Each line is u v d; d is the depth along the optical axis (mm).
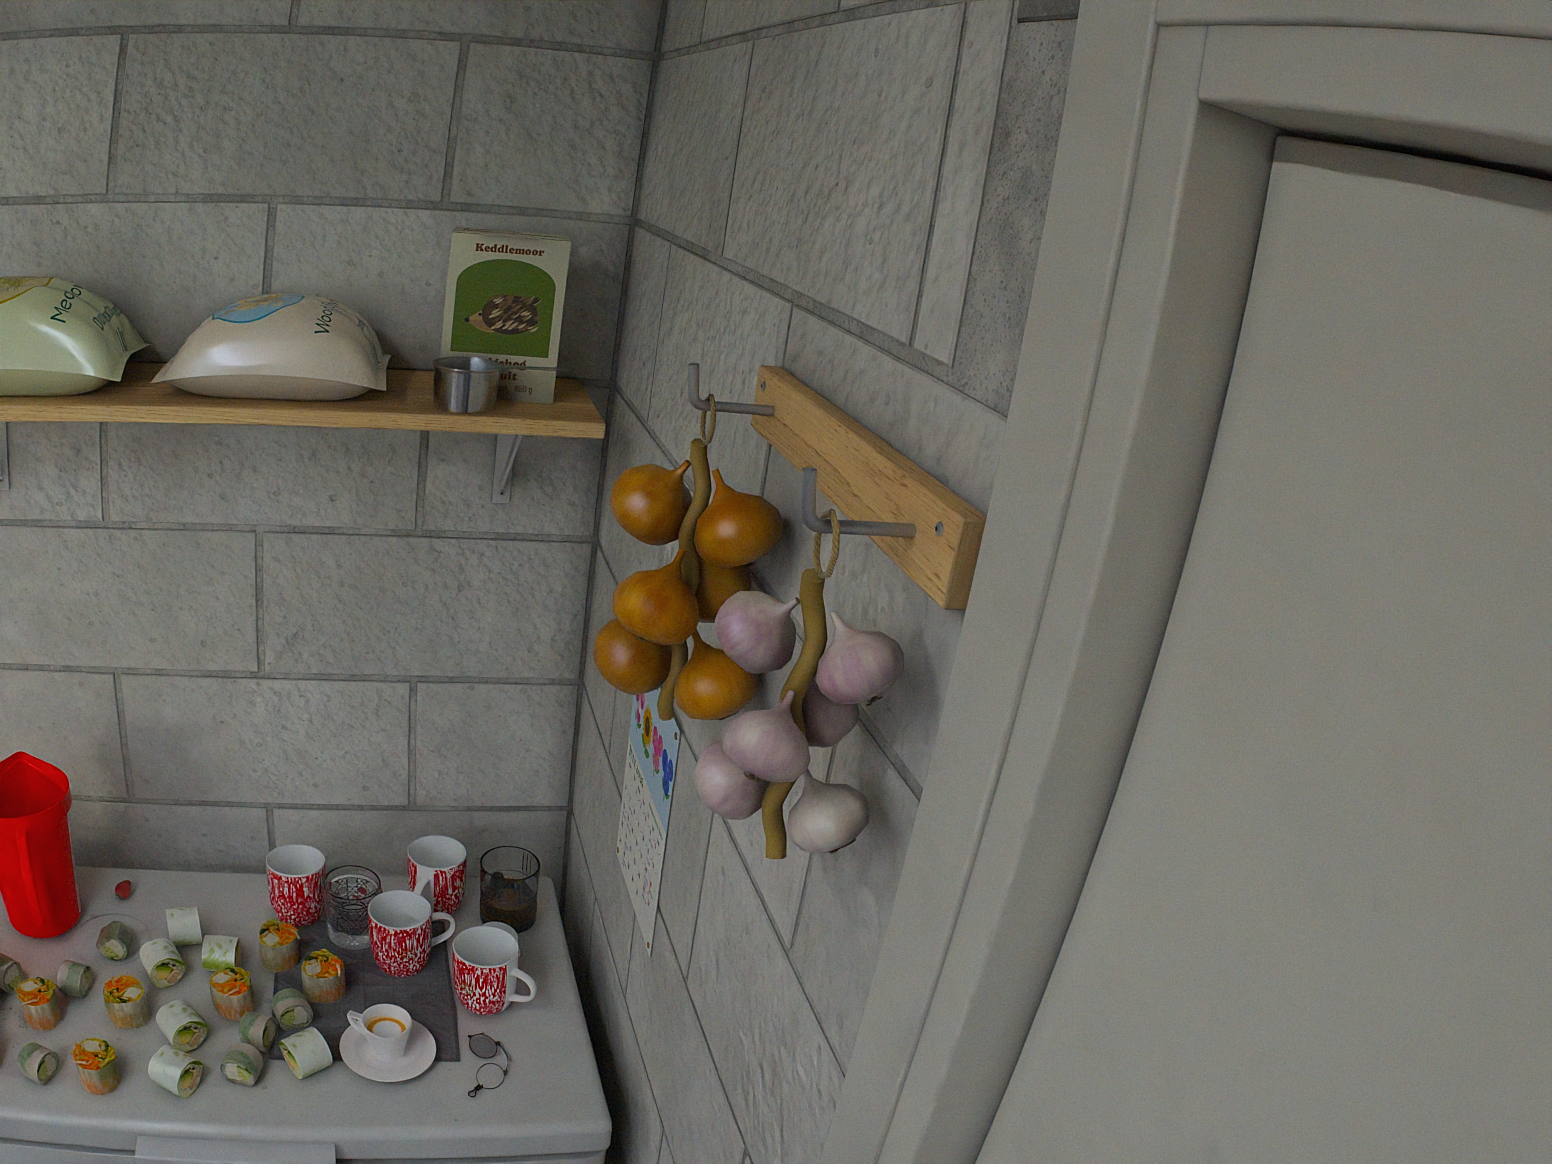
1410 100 290
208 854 1667
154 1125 1107
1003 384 576
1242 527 439
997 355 582
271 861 1494
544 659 1690
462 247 1289
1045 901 541
